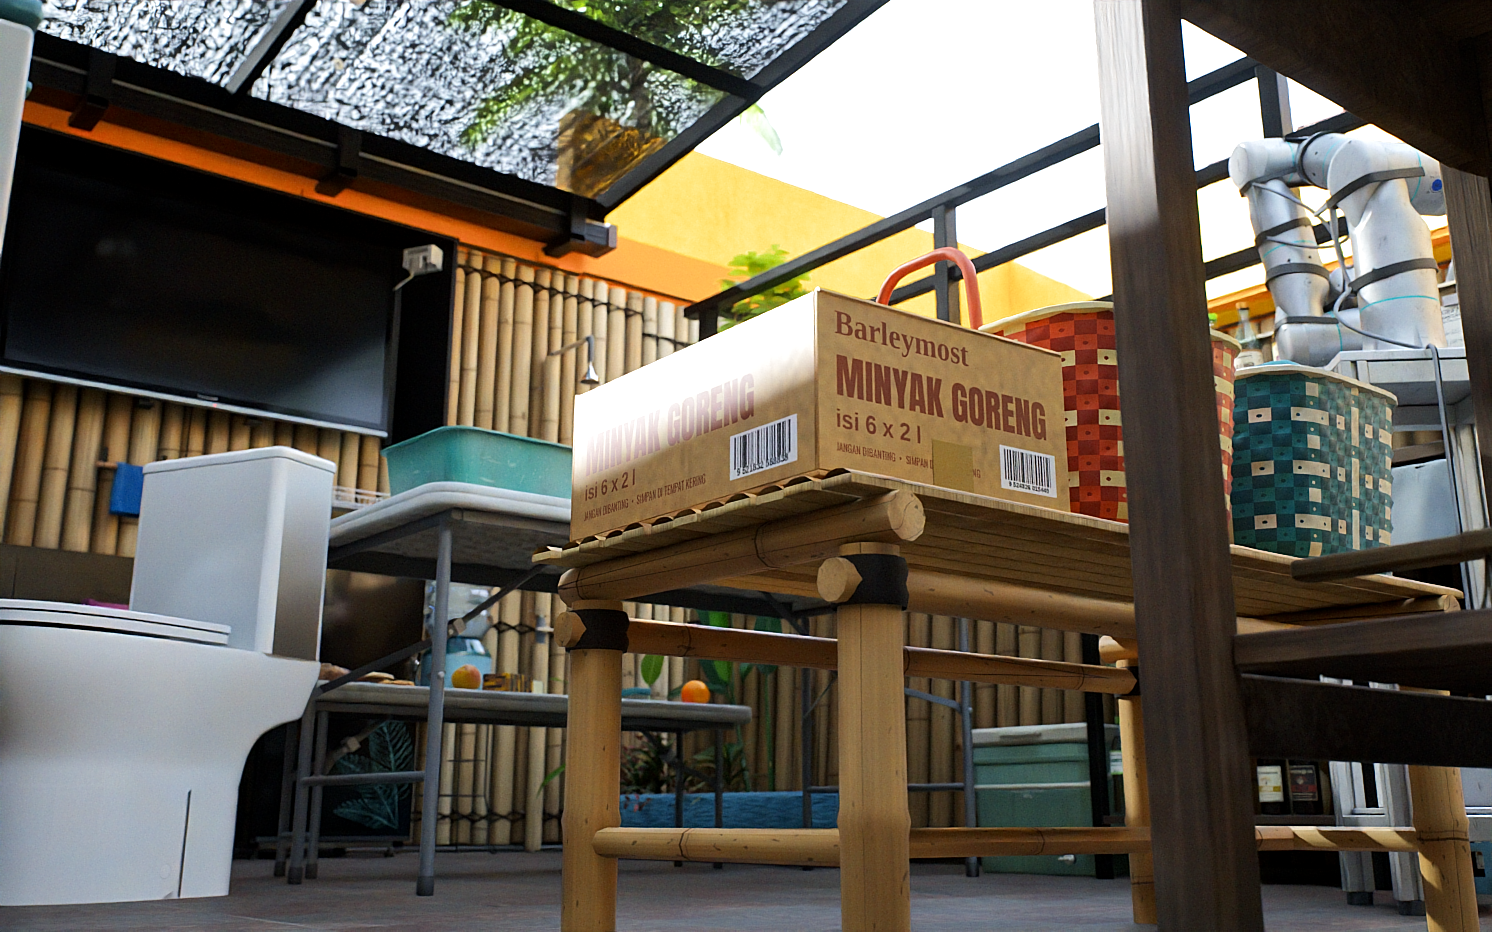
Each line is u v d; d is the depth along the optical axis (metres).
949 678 1.753
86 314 5.169
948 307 4.662
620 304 6.898
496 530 3.019
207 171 5.449
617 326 6.860
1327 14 1.156
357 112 5.913
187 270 5.450
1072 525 1.284
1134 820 1.919
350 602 5.066
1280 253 2.776
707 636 1.525
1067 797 3.513
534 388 6.501
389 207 6.196
